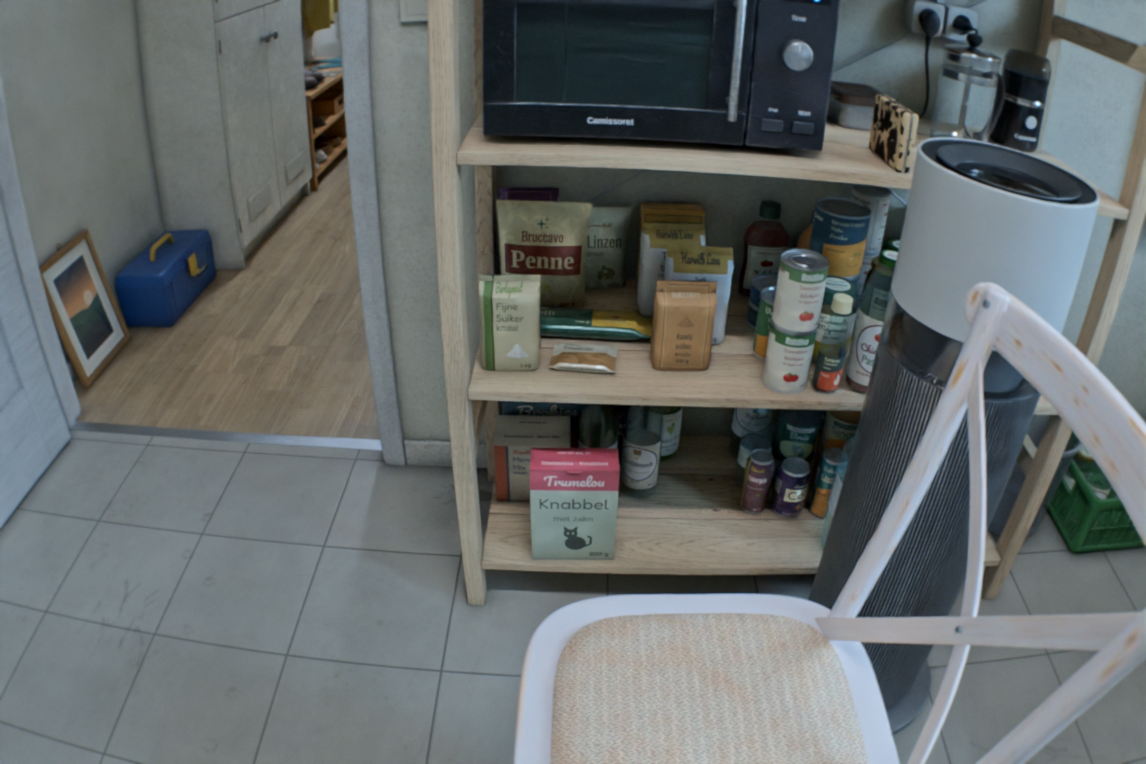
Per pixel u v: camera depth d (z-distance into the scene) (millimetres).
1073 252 802
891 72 1370
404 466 1849
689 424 1806
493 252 1515
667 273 1320
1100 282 1157
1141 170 1019
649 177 1494
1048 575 1584
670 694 811
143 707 1199
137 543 1550
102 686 1218
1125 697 1275
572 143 1080
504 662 1391
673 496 1623
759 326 1332
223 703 1241
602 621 916
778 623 910
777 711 793
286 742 1193
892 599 1109
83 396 2007
